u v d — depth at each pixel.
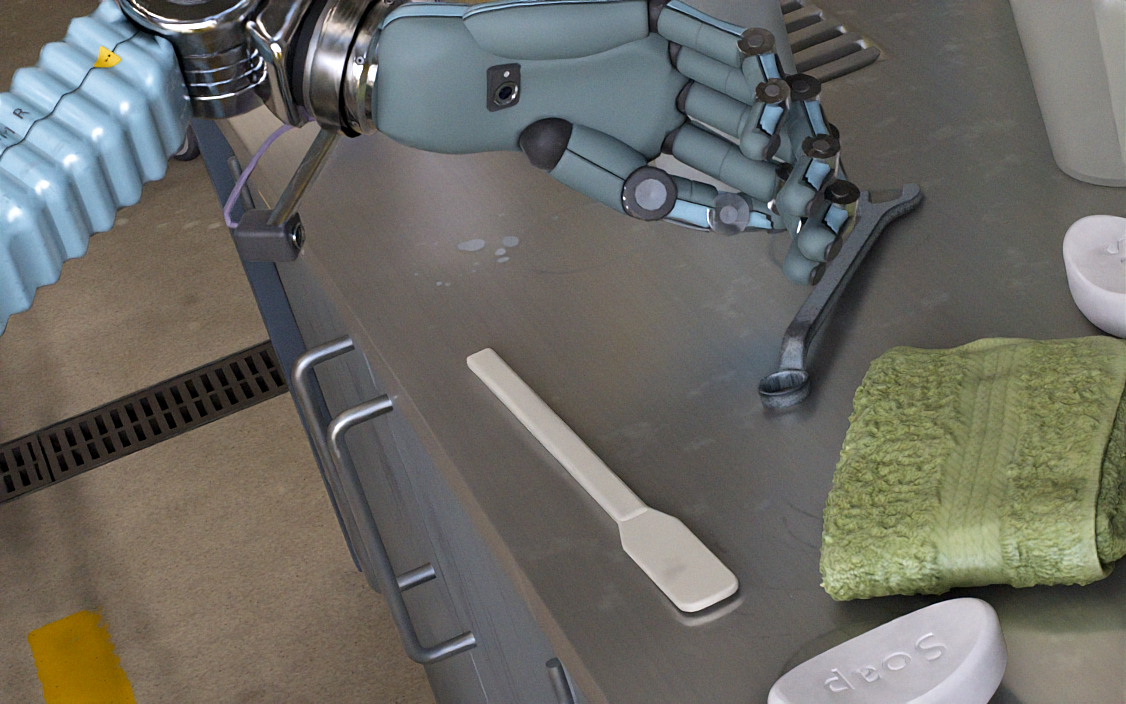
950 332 1.256
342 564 2.959
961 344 1.244
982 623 1.000
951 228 1.344
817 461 1.190
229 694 2.795
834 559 1.079
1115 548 1.048
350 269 1.489
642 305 1.361
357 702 2.721
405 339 1.398
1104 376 1.135
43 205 1.059
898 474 1.113
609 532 1.185
